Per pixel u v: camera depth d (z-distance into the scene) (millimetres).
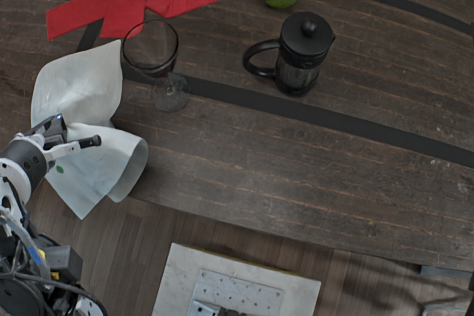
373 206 595
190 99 650
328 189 604
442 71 661
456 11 703
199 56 673
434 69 662
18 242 299
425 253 571
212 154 623
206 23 692
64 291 341
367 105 643
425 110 639
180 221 1355
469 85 653
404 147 621
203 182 611
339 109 641
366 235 582
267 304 824
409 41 679
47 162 379
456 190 598
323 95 649
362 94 648
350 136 628
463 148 618
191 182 611
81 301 338
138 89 657
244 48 676
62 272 322
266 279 849
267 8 700
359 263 1301
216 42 680
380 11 698
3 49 694
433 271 1161
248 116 640
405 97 646
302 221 591
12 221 271
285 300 835
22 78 671
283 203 599
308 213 594
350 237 582
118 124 640
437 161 613
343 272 1294
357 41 678
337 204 597
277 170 614
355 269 1296
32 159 351
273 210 597
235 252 1322
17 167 325
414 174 608
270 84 655
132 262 1315
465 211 587
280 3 652
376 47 675
